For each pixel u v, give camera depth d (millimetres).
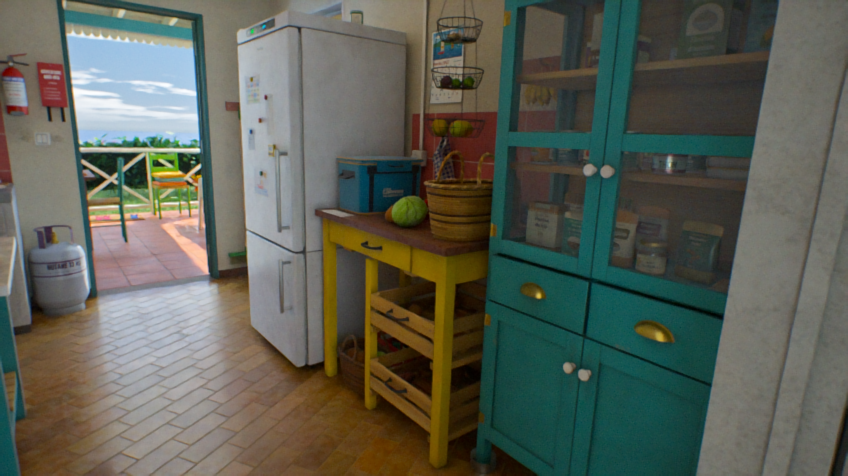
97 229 5892
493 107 2173
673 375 1207
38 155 3218
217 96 3838
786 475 669
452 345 1843
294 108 2236
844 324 607
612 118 1260
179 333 2988
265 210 2610
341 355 2386
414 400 1919
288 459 1872
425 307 2299
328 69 2304
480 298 2375
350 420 2139
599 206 1317
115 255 4736
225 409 2192
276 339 2693
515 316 1602
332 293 2429
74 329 2995
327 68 2300
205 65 3741
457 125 2048
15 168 3157
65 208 3362
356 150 2481
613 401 1357
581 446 1450
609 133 1271
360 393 2343
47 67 3128
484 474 1824
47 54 3151
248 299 3627
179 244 5271
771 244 659
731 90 1387
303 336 2491
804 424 651
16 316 2853
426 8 2429
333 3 3162
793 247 639
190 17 3652
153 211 7066
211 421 2099
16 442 1919
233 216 4092
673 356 1202
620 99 1237
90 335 2917
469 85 2061
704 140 1093
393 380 2026
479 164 1690
